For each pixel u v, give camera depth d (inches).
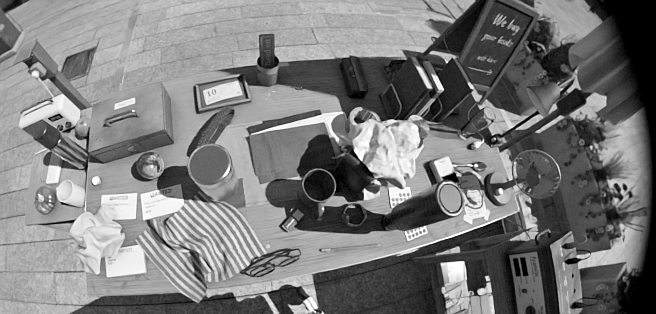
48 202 28.76
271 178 26.91
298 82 31.32
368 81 31.74
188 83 31.21
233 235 24.57
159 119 25.39
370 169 21.26
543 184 19.22
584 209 43.23
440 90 22.74
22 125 28.42
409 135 22.17
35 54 30.50
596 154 42.49
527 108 62.83
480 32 45.18
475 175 27.53
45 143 23.71
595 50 14.36
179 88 30.96
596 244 37.85
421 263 47.92
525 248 25.38
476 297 42.36
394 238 25.05
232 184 23.02
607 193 35.14
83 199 29.68
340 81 31.55
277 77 30.28
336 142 27.79
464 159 28.27
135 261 23.64
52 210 30.12
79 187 29.12
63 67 71.42
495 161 28.33
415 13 82.11
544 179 18.26
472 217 25.72
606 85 13.81
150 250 24.12
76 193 28.06
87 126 31.92
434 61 30.42
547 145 56.85
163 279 23.49
